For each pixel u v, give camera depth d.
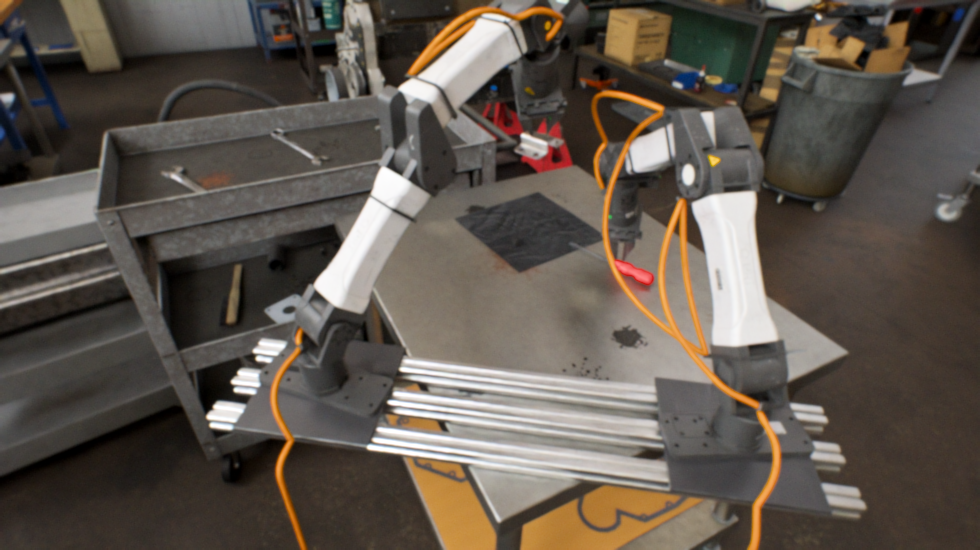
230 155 1.498
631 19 4.061
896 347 2.227
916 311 2.420
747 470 0.719
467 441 0.754
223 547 1.510
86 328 1.747
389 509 1.610
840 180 2.998
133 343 1.630
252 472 1.700
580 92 4.821
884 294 2.516
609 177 0.988
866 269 2.678
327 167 1.450
